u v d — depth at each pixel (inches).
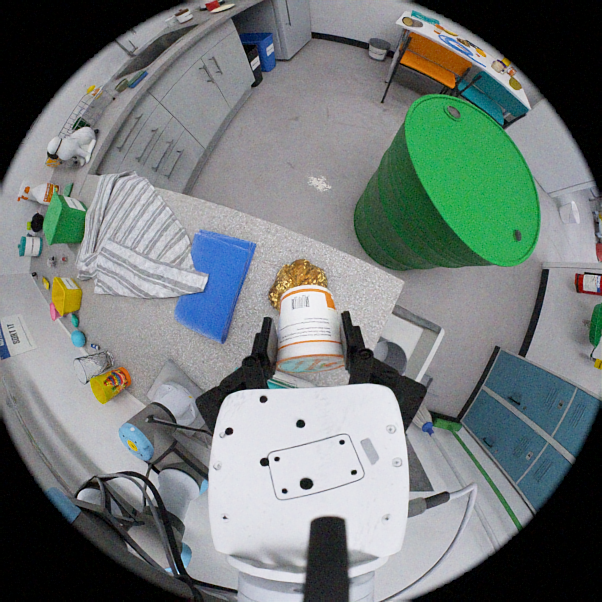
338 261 17.22
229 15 13.22
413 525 14.26
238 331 18.43
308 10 23.37
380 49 35.10
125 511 4.50
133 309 19.20
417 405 4.29
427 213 19.14
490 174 15.74
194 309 17.58
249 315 18.21
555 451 11.68
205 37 16.74
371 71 43.56
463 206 16.72
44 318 18.68
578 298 25.35
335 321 7.50
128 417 17.61
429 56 19.93
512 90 14.26
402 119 45.80
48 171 17.34
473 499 2.12
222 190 52.35
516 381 35.53
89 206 18.59
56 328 19.72
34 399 8.41
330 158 49.42
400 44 23.98
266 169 50.95
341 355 6.62
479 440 38.19
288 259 17.50
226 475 2.98
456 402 53.52
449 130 15.62
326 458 3.13
